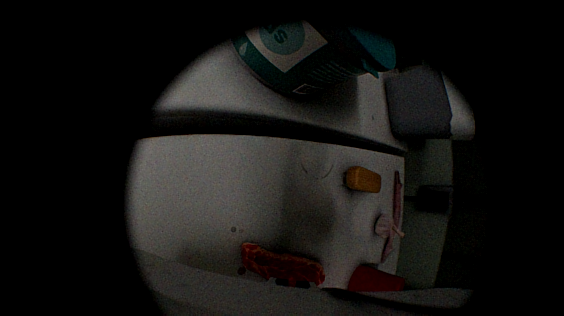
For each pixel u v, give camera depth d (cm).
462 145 44.2
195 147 10.7
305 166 19.1
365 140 30.4
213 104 10.7
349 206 27.0
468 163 44.0
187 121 11.6
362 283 28.2
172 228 10.1
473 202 43.1
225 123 14.5
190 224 11.1
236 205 13.8
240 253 14.5
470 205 46.1
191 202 11.1
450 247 54.1
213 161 11.9
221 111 11.6
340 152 23.7
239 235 14.3
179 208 10.4
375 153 32.4
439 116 26.5
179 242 10.6
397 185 42.0
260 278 16.3
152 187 8.8
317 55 8.8
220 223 12.9
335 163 23.1
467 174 45.1
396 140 40.8
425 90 26.7
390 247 43.5
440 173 53.2
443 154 50.7
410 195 64.5
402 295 6.6
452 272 53.8
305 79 12.0
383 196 37.8
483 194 41.4
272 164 15.9
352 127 24.5
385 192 38.5
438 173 53.8
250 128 17.7
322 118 19.5
